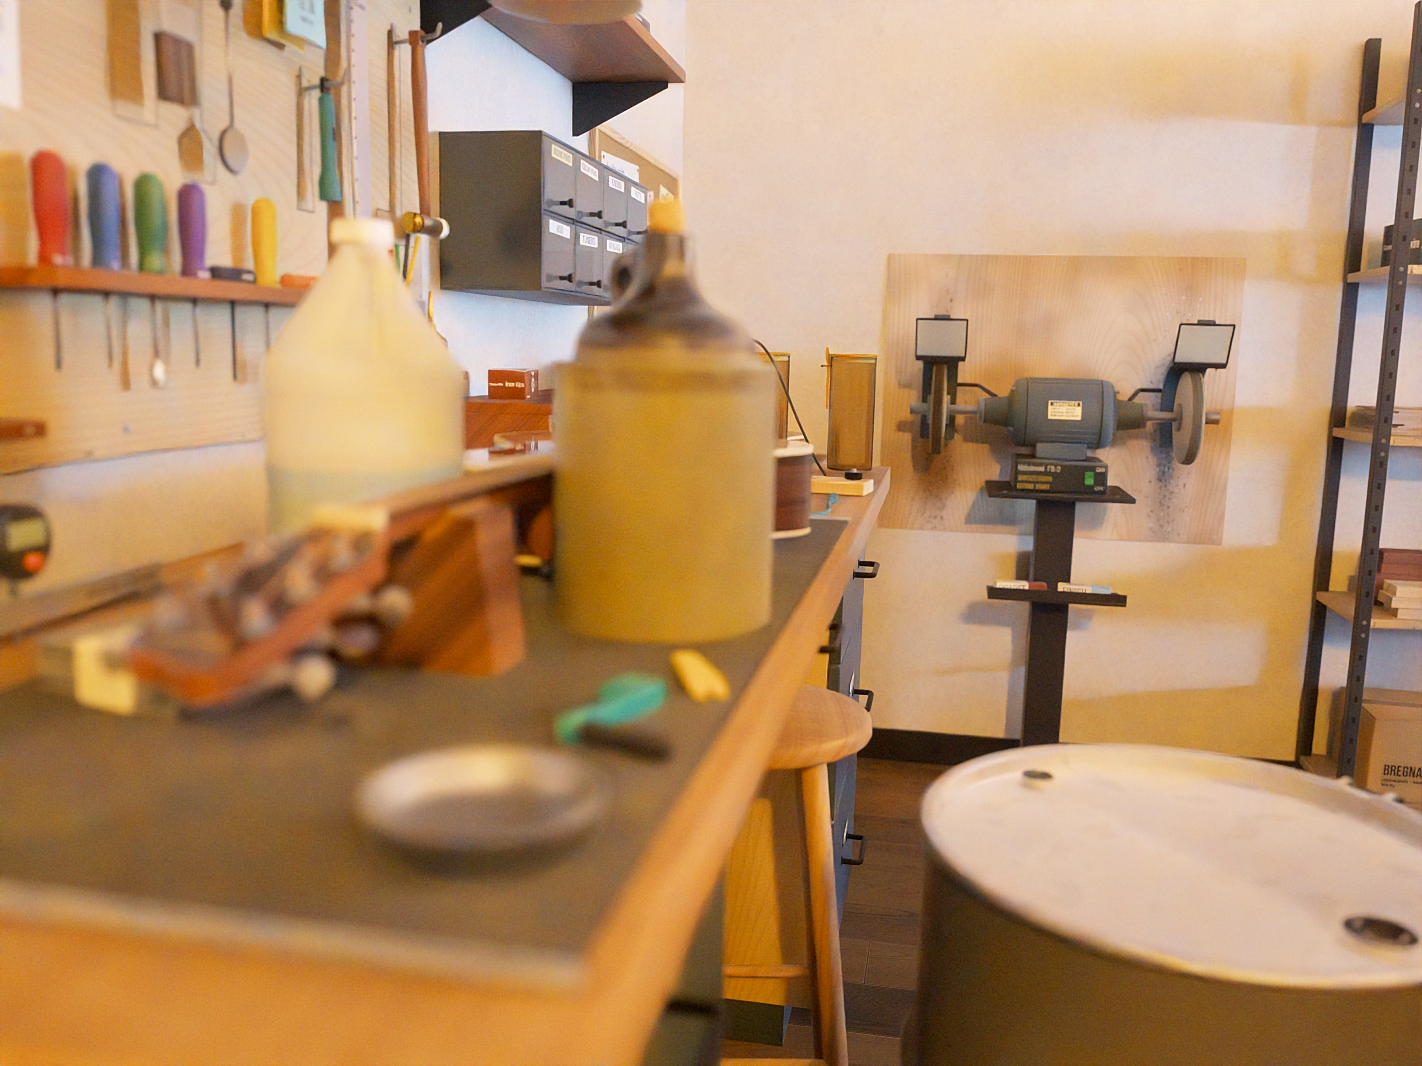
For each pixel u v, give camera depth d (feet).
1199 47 9.529
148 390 3.538
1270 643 10.083
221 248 3.856
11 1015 1.226
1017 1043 2.880
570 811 1.721
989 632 10.538
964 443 10.326
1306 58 9.387
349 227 2.912
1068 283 9.969
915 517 10.501
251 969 1.333
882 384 10.411
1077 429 9.234
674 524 2.726
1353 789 3.650
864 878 8.394
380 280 2.846
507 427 5.472
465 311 5.965
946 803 3.607
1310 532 9.892
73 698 2.246
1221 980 2.550
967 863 3.203
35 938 1.386
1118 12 9.609
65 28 3.122
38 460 3.116
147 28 3.440
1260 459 9.888
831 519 4.896
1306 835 3.436
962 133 9.981
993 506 10.355
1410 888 3.097
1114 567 10.247
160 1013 1.239
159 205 3.355
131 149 3.404
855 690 6.948
